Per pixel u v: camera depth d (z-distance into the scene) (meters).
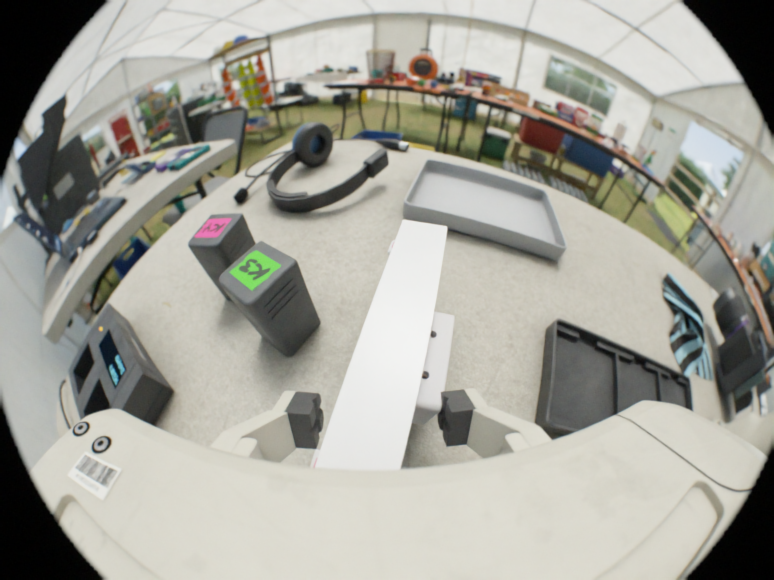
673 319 0.202
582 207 0.351
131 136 2.855
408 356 0.087
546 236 0.270
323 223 0.266
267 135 2.778
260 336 0.177
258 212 0.281
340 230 0.259
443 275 0.225
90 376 0.086
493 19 2.246
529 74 2.884
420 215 0.260
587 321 0.199
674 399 0.127
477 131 3.092
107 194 0.445
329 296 0.204
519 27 2.179
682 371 0.151
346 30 3.112
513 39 2.440
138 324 0.167
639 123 2.339
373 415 0.073
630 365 0.159
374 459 0.064
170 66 2.722
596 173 1.871
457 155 2.281
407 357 0.086
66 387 0.087
